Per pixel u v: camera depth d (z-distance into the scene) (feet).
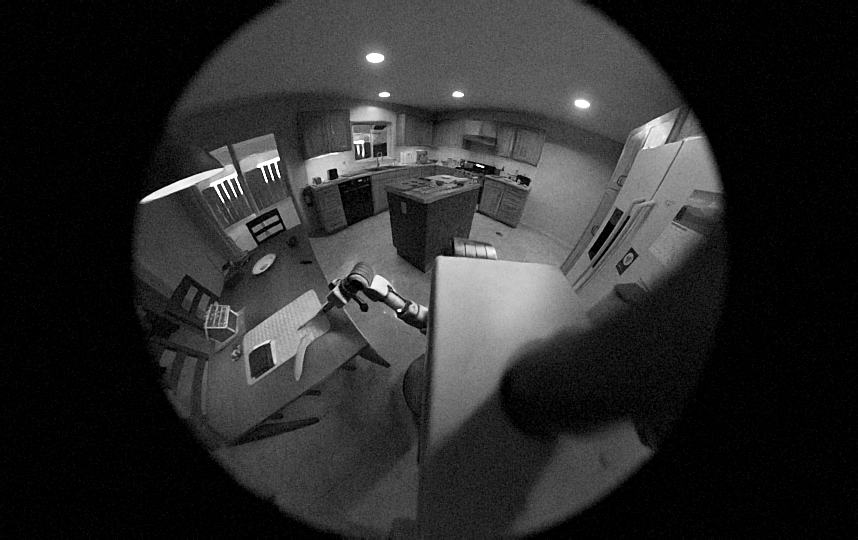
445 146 9.993
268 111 2.512
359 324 3.981
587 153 4.595
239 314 1.261
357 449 1.364
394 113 7.414
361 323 4.017
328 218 6.703
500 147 7.532
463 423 0.175
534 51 1.165
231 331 0.956
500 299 0.422
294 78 1.780
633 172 1.043
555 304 0.398
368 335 3.759
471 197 5.768
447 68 2.827
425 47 1.772
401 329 4.033
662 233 0.515
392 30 1.101
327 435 1.432
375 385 2.700
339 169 7.258
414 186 4.728
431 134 9.721
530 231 9.286
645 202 0.739
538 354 0.200
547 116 4.752
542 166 7.077
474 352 0.301
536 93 3.056
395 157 9.852
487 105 6.081
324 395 2.177
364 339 1.596
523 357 0.245
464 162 10.479
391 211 5.265
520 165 8.065
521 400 0.168
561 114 3.808
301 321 1.576
